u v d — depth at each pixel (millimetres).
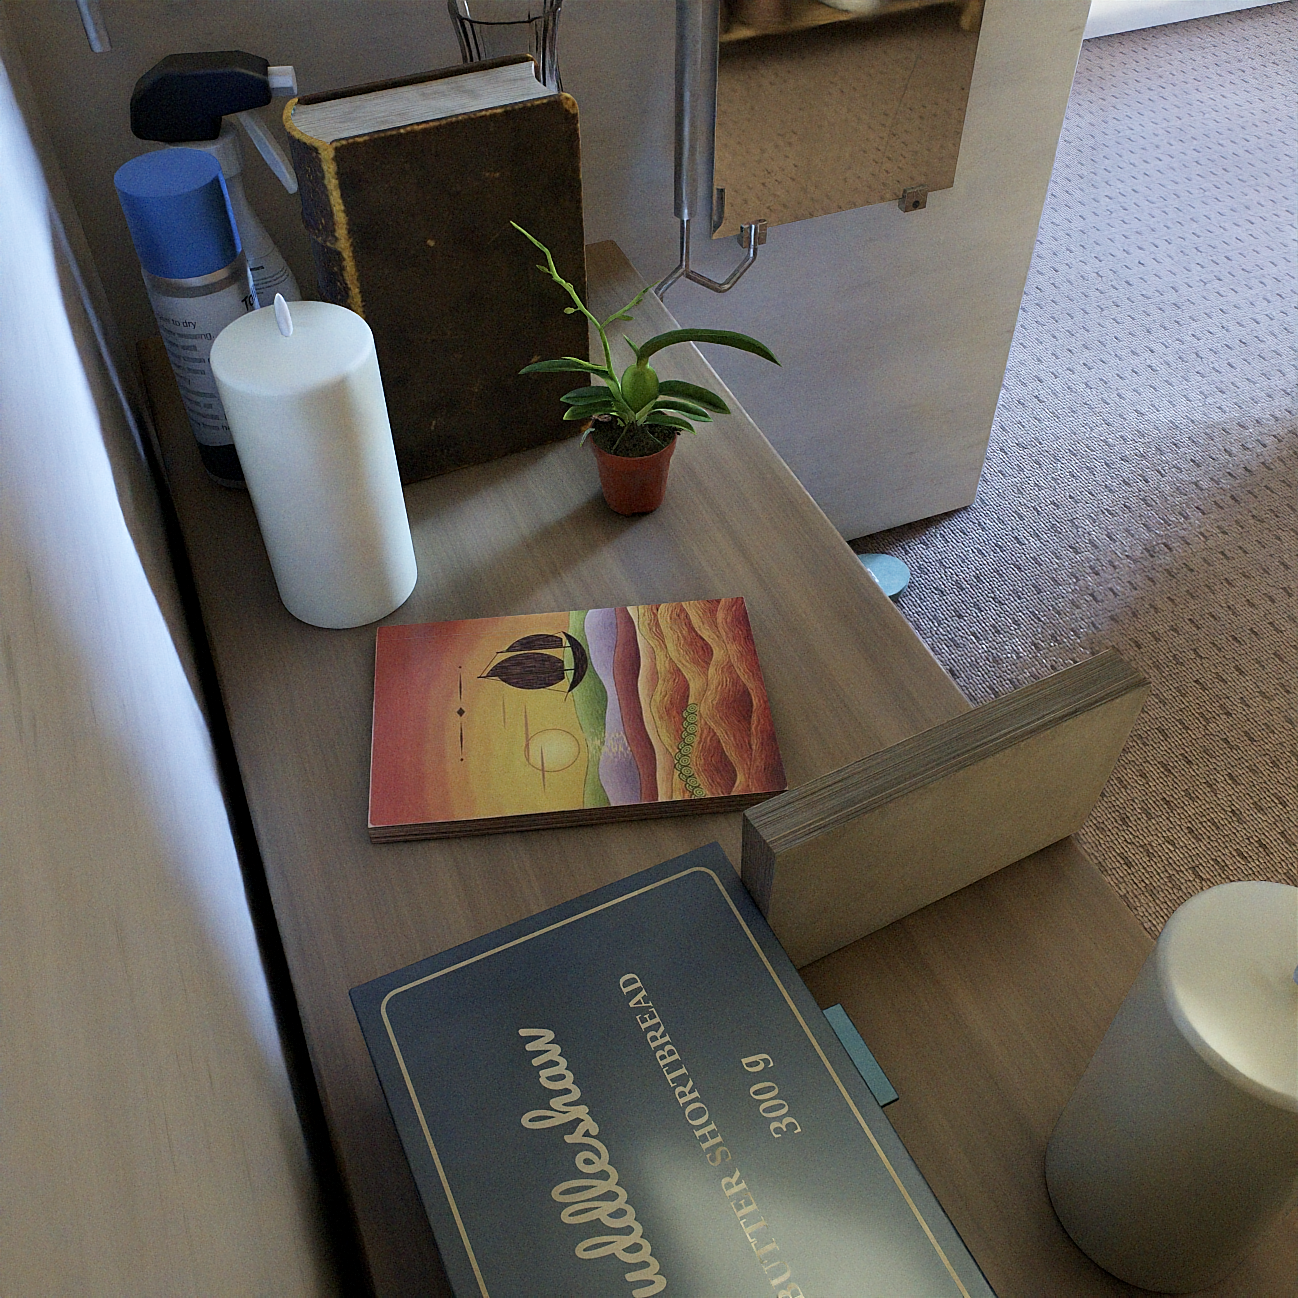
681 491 761
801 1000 464
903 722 639
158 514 758
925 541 1398
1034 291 1740
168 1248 229
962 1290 397
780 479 768
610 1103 438
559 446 791
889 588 1328
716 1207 414
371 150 620
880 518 1395
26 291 448
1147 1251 437
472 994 466
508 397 754
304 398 577
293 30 831
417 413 734
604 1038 454
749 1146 428
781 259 1106
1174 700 1241
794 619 688
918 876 534
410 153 629
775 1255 404
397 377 712
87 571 388
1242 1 2389
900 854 509
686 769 605
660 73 948
